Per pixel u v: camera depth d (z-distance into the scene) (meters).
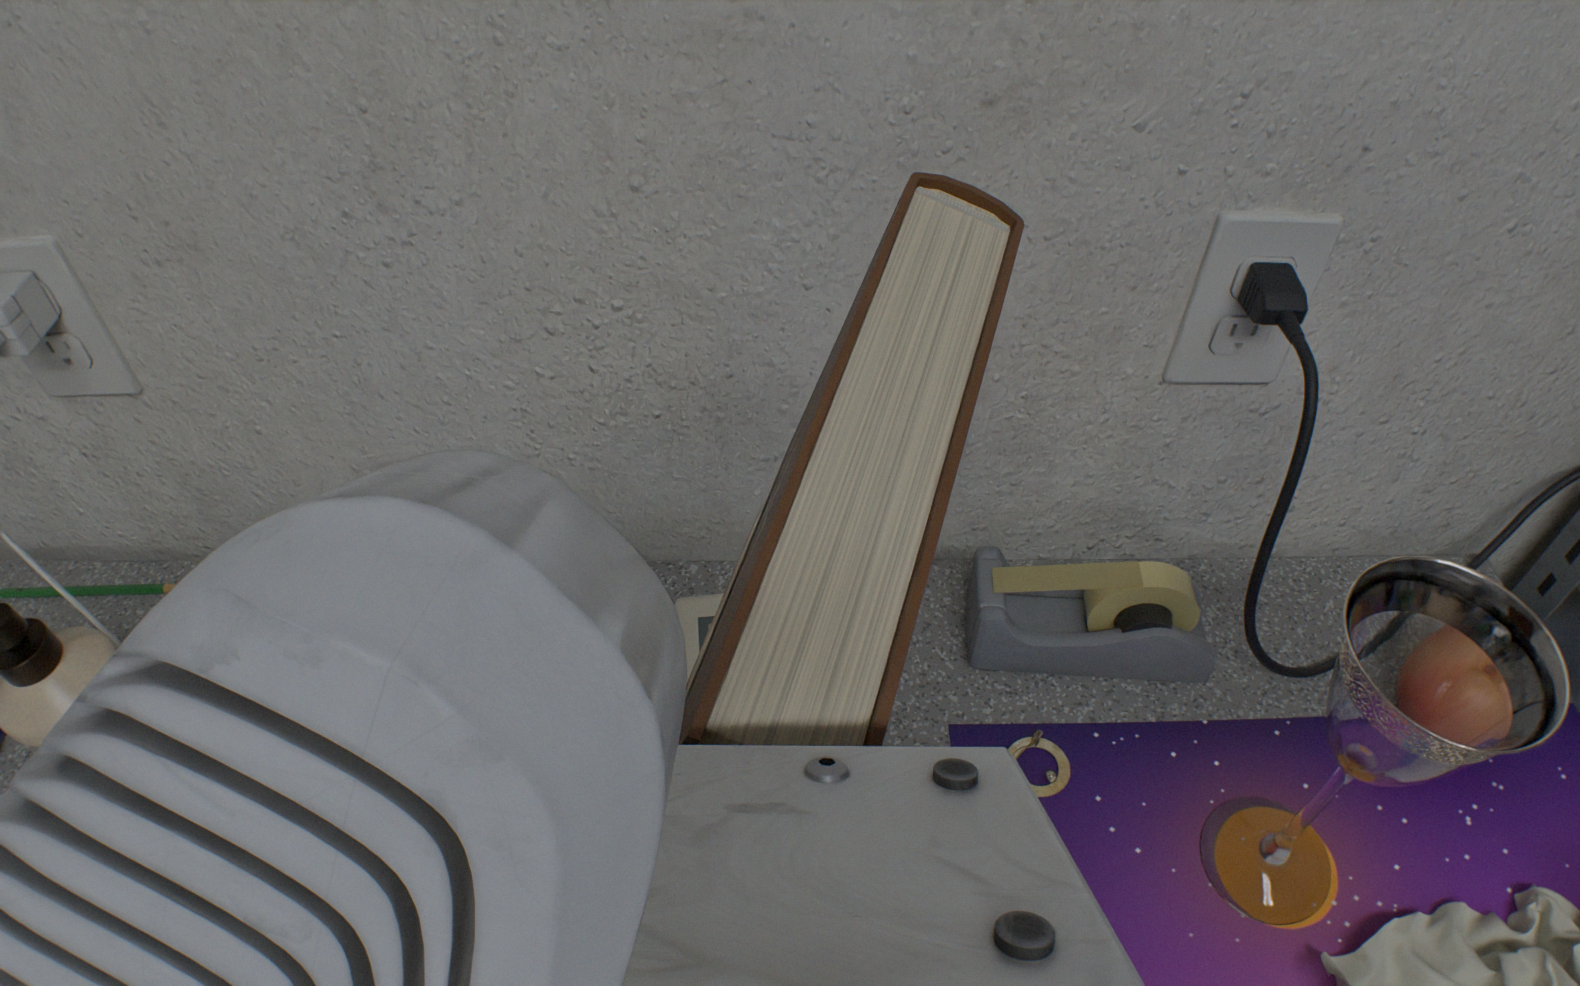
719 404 0.578
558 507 0.051
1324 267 0.496
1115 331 0.536
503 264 0.504
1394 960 0.455
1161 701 0.575
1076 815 0.525
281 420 0.587
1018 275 0.509
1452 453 0.607
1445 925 0.460
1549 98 0.423
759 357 0.551
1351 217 0.478
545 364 0.555
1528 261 0.494
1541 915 0.459
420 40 0.415
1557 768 0.531
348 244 0.494
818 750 0.134
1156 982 0.462
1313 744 0.550
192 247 0.492
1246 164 0.458
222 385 0.565
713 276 0.510
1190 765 0.544
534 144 0.453
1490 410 0.577
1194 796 0.531
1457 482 0.628
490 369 0.558
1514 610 0.365
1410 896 0.485
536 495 0.050
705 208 0.479
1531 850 0.498
